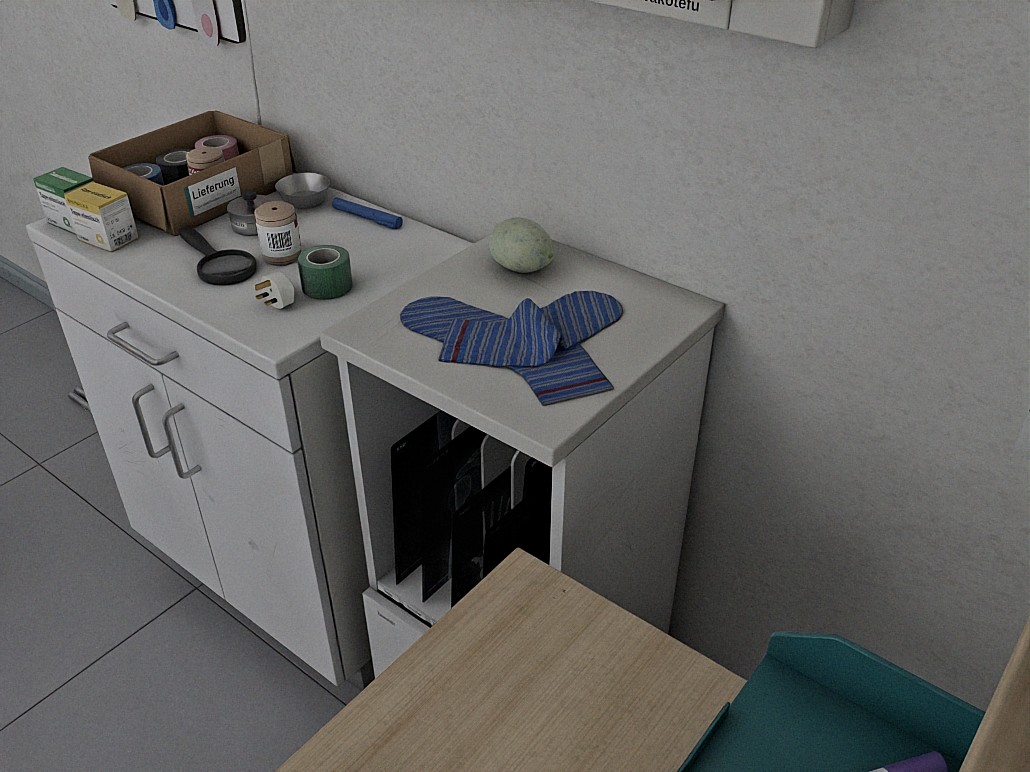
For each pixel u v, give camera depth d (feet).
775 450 4.311
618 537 4.128
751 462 4.438
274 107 5.444
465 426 4.626
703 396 4.307
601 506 3.839
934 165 3.251
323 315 4.248
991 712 0.672
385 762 2.636
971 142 3.139
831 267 3.688
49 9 6.523
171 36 5.754
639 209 4.143
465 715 2.757
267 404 4.186
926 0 3.018
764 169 3.669
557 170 4.332
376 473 4.504
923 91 3.157
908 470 3.910
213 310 4.282
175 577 6.363
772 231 3.777
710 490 4.698
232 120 5.433
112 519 6.802
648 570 4.628
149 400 5.037
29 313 9.020
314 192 5.237
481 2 4.145
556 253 4.437
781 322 3.958
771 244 3.809
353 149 5.177
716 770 2.372
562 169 4.310
